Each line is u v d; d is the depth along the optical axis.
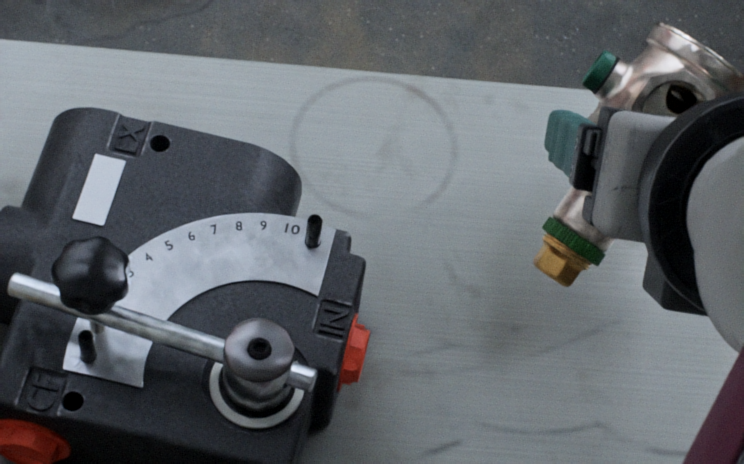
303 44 1.914
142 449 0.663
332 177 0.781
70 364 0.664
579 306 0.760
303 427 0.672
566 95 0.814
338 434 0.721
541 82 1.918
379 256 0.764
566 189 0.789
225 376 0.653
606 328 0.756
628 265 0.773
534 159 0.795
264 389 0.645
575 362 0.747
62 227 0.694
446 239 0.771
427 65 1.915
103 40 1.893
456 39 1.936
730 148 0.513
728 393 0.240
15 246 0.688
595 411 0.737
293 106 0.797
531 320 0.755
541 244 0.774
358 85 0.806
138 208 0.701
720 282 0.463
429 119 0.801
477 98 0.809
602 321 0.758
